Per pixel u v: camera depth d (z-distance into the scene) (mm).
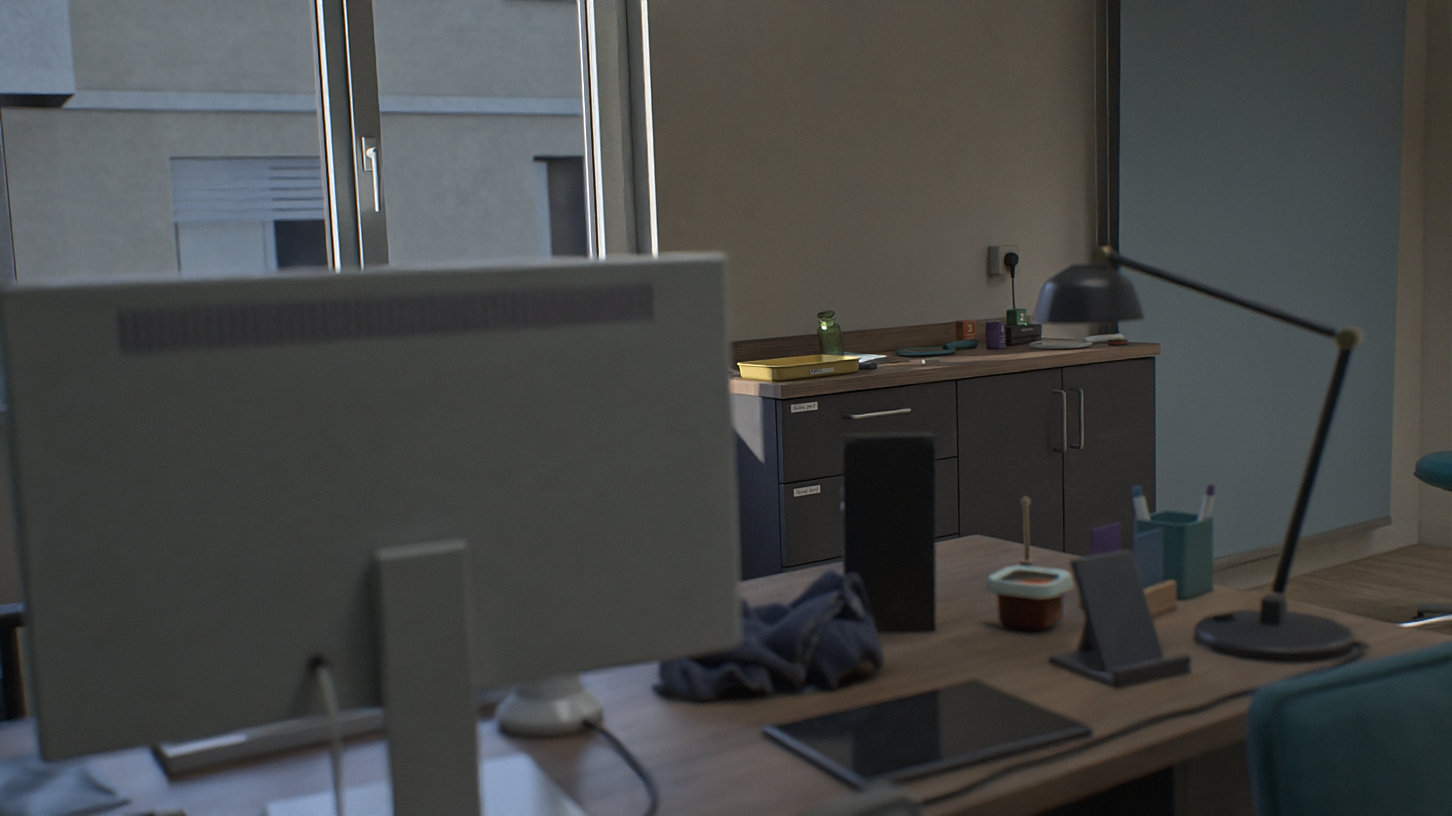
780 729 1325
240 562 1037
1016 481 3408
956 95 3825
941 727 1314
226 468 1028
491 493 1113
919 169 3771
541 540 1134
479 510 1110
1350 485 4823
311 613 1062
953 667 1525
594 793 1214
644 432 1163
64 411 979
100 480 993
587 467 1145
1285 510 4630
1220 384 4384
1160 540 1715
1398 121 4788
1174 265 4213
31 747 1383
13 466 970
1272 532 4601
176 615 1022
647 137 3328
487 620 1121
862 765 1228
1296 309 4566
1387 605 4433
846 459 1639
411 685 1081
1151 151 4112
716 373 1186
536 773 1235
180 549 1019
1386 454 4928
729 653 1450
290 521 1050
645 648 1180
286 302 1035
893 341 3738
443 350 1087
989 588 1658
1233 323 4393
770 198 3509
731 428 1197
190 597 1025
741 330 3489
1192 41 4168
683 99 3348
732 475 1201
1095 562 1501
